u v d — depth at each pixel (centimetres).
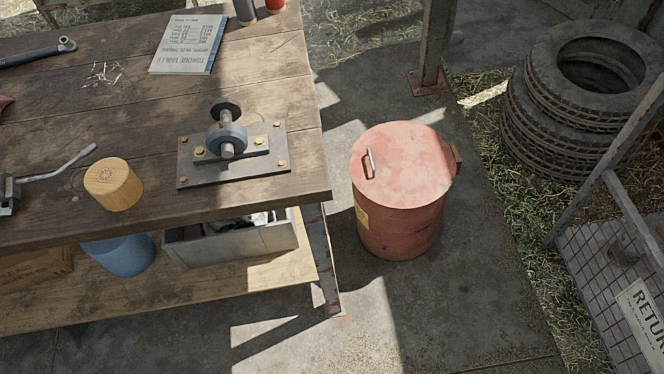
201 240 140.4
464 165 197.5
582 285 156.5
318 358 159.5
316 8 262.9
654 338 121.2
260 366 159.5
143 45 122.9
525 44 233.8
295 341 163.2
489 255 174.8
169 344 166.0
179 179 96.0
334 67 235.5
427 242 170.4
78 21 273.3
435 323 162.8
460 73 226.5
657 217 167.7
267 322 167.6
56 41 126.6
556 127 168.3
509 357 154.9
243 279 153.6
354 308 167.9
